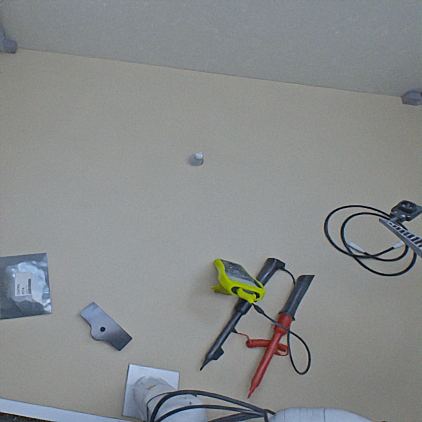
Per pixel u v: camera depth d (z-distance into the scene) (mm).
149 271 994
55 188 1101
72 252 1013
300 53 1177
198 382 876
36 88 1274
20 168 1130
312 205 1094
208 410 851
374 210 1090
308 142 1196
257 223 1064
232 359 900
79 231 1041
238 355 905
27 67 1317
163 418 562
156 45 1241
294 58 1200
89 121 1215
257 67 1265
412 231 1063
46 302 939
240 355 905
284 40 1138
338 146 1191
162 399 560
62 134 1190
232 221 1065
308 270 1005
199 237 1041
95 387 867
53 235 1034
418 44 1076
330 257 1022
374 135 1214
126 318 938
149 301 959
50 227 1045
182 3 1069
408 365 903
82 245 1023
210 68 1305
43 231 1039
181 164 1148
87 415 844
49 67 1319
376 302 970
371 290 984
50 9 1166
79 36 1257
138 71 1320
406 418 852
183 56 1270
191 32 1165
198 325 934
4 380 870
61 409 849
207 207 1083
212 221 1064
